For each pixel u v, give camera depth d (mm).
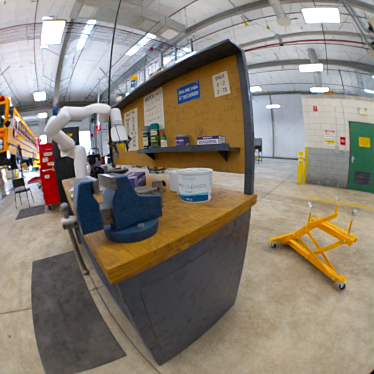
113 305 959
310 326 548
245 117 697
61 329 607
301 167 4290
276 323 690
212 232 529
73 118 814
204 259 554
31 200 3851
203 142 824
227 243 656
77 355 450
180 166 1117
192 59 729
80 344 544
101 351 539
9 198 4107
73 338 572
